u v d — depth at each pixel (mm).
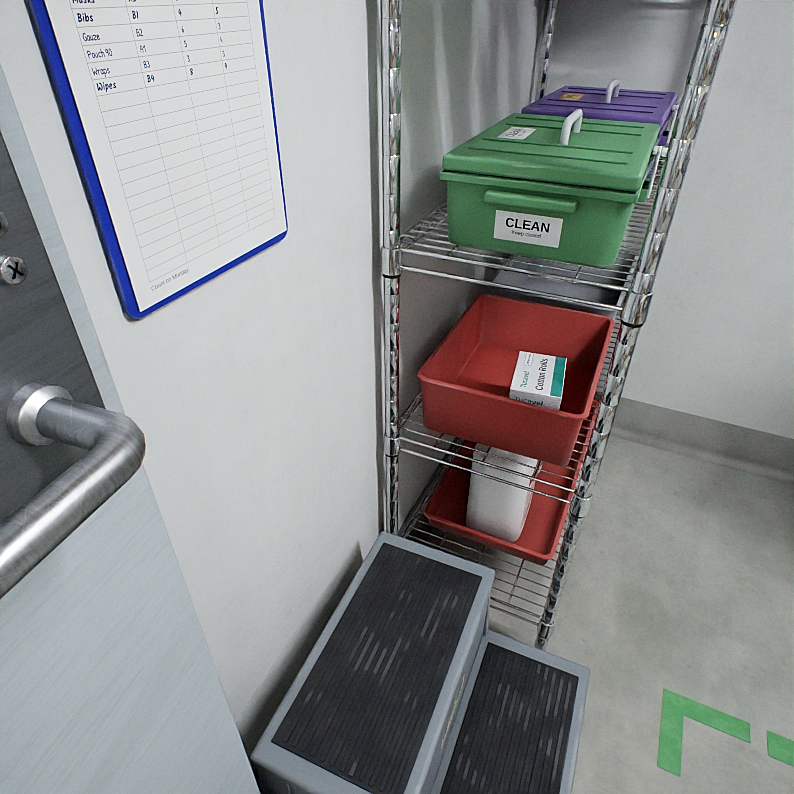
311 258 682
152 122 421
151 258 453
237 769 594
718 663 1204
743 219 1372
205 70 454
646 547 1457
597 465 853
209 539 638
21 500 252
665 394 1702
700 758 1054
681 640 1247
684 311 1548
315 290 710
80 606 332
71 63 356
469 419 972
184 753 482
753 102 1245
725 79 1245
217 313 553
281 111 563
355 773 704
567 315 1169
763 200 1334
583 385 1147
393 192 759
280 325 658
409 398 1152
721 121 1288
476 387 1140
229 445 627
